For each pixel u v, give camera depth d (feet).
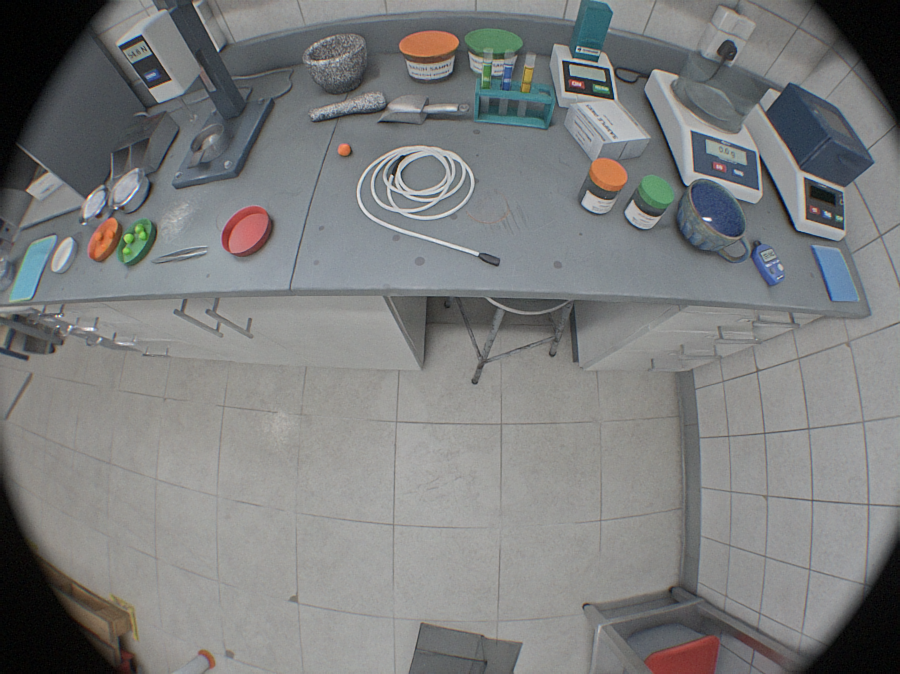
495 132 1.759
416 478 3.915
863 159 1.171
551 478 3.917
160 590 3.162
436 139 1.736
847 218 1.614
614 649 2.343
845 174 1.343
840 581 1.299
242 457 3.917
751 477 2.653
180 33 1.043
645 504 3.778
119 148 1.596
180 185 1.649
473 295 1.511
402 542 3.662
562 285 1.460
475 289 1.456
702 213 1.548
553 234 1.542
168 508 3.604
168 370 4.260
